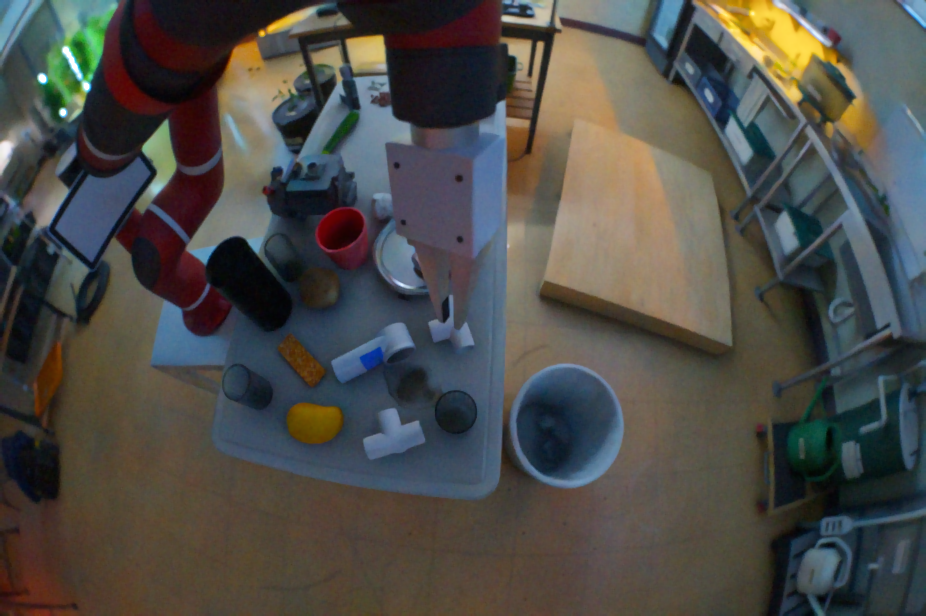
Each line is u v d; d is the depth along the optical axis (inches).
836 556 25.08
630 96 88.24
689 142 81.06
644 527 45.41
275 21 3.79
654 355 56.53
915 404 19.58
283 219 31.21
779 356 55.98
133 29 2.78
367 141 35.30
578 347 57.14
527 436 51.24
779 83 43.05
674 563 42.42
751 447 49.10
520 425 51.90
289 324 26.99
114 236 18.05
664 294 55.85
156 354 30.56
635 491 47.82
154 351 30.69
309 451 23.22
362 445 23.53
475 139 9.61
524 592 42.35
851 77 28.03
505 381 55.00
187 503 44.98
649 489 47.80
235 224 67.63
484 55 7.25
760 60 47.49
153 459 47.30
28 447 31.84
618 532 45.41
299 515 46.25
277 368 25.55
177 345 31.06
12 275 30.45
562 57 96.00
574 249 58.94
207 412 51.76
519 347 57.14
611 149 70.01
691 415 52.20
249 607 38.91
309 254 29.56
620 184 65.64
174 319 32.26
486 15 6.45
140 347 56.04
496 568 43.98
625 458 49.96
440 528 46.39
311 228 30.68
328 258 29.37
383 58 94.14
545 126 79.06
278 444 23.29
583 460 41.36
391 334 24.06
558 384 43.42
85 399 50.19
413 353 25.57
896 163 22.58
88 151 6.49
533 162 73.54
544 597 41.89
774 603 32.30
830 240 50.50
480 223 10.83
